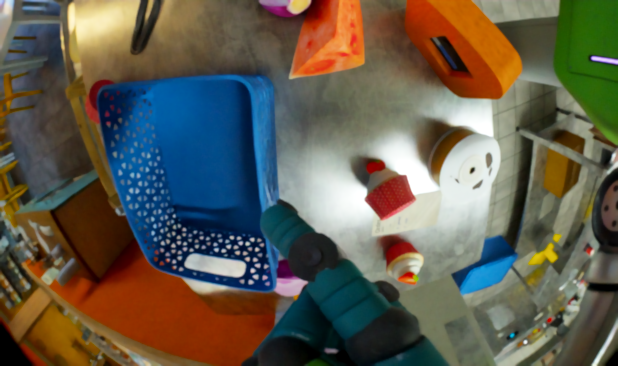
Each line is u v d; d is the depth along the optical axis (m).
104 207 0.877
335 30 0.195
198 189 0.328
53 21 0.799
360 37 0.266
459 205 0.350
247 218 0.341
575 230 1.692
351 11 0.228
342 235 0.358
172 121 0.300
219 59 0.286
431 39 0.250
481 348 0.369
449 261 0.389
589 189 1.512
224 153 0.312
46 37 1.072
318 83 0.297
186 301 0.576
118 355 1.414
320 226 0.352
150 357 0.335
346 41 0.220
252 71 0.291
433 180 0.332
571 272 0.699
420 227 0.357
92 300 0.479
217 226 0.346
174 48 0.280
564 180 0.987
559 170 1.038
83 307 0.413
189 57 0.284
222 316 0.516
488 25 0.164
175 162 0.316
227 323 0.488
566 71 0.206
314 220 0.349
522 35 0.345
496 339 1.318
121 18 0.262
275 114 0.306
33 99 1.218
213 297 0.414
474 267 1.333
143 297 0.573
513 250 1.391
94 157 0.428
